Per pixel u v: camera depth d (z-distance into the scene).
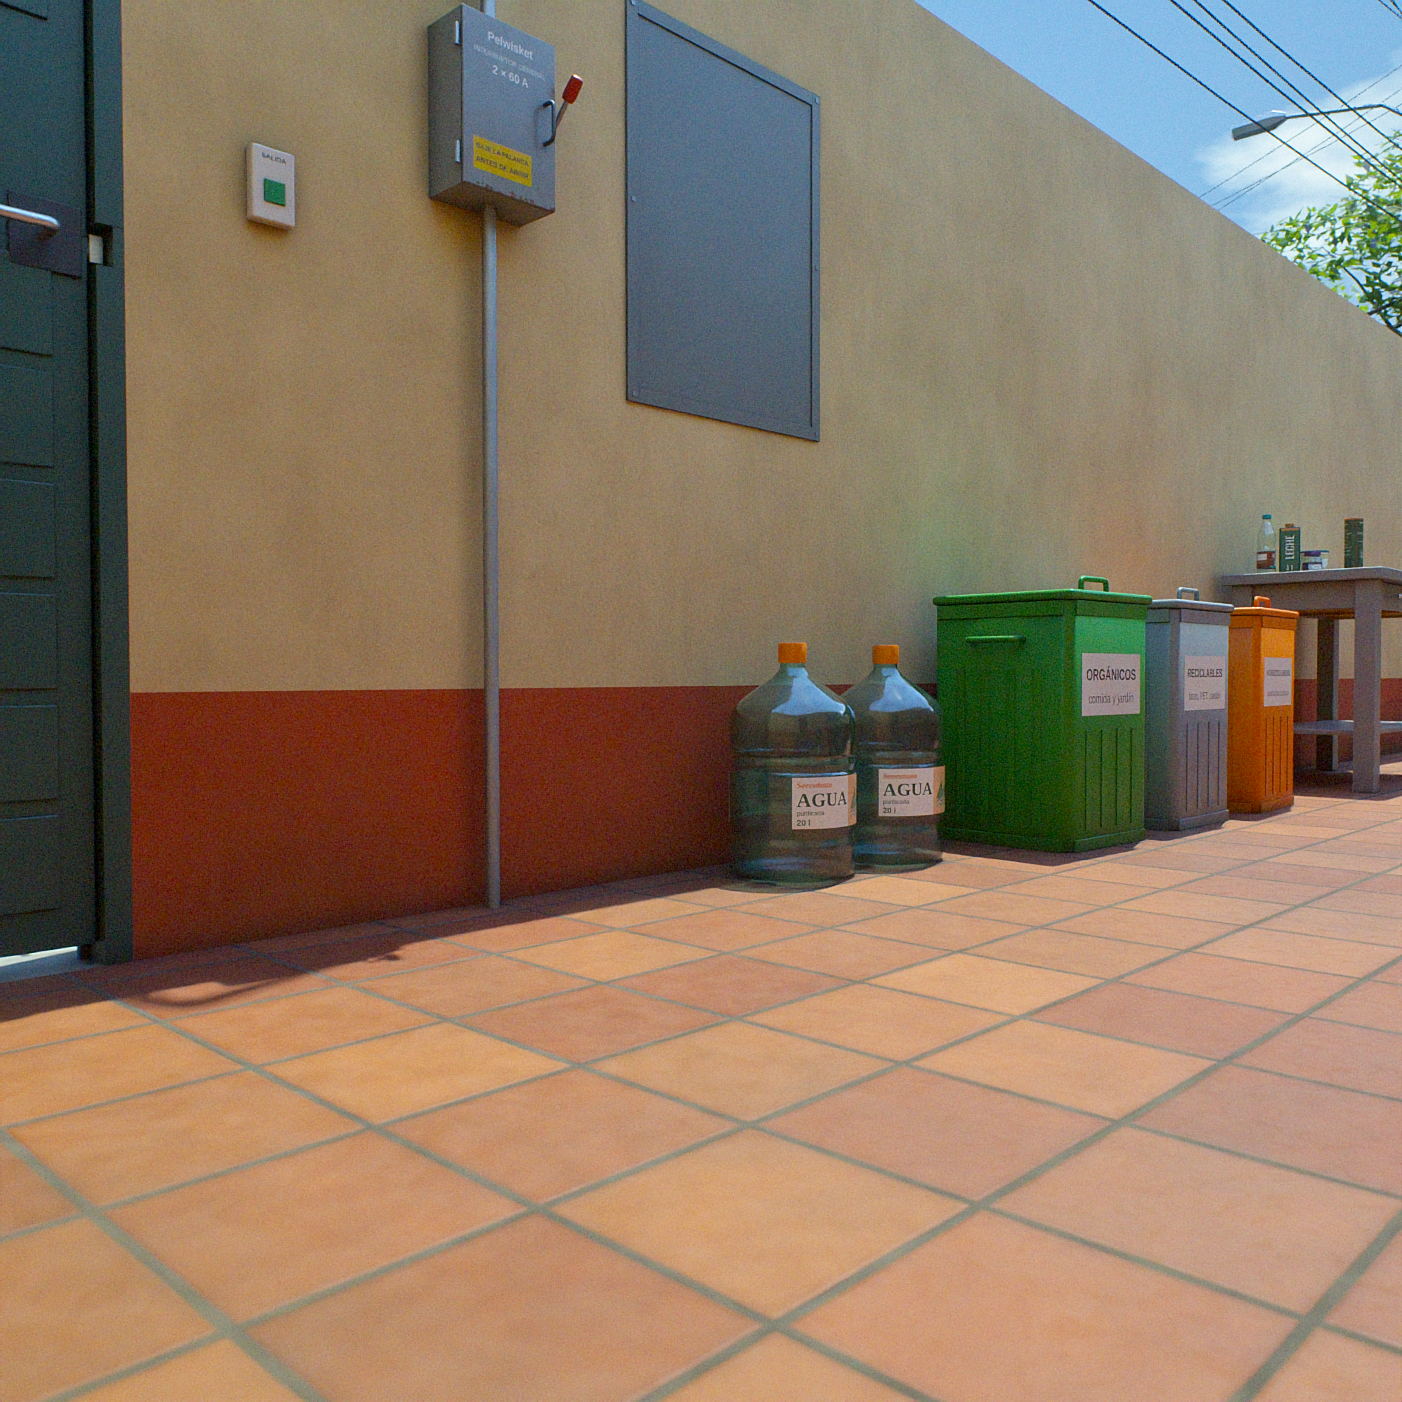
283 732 1.970
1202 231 4.551
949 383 3.346
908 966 1.768
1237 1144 1.099
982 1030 1.450
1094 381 3.954
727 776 2.728
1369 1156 1.071
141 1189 1.005
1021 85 3.595
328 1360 0.754
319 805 2.017
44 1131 1.133
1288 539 4.641
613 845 2.486
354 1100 1.215
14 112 1.692
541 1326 0.794
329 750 2.029
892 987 1.649
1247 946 1.894
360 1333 0.785
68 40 1.740
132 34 1.784
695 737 2.653
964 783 3.079
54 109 1.729
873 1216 0.954
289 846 1.980
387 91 2.087
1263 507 5.039
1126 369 4.118
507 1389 0.724
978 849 2.942
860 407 3.058
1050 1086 1.253
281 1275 0.861
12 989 1.644
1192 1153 1.078
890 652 2.767
